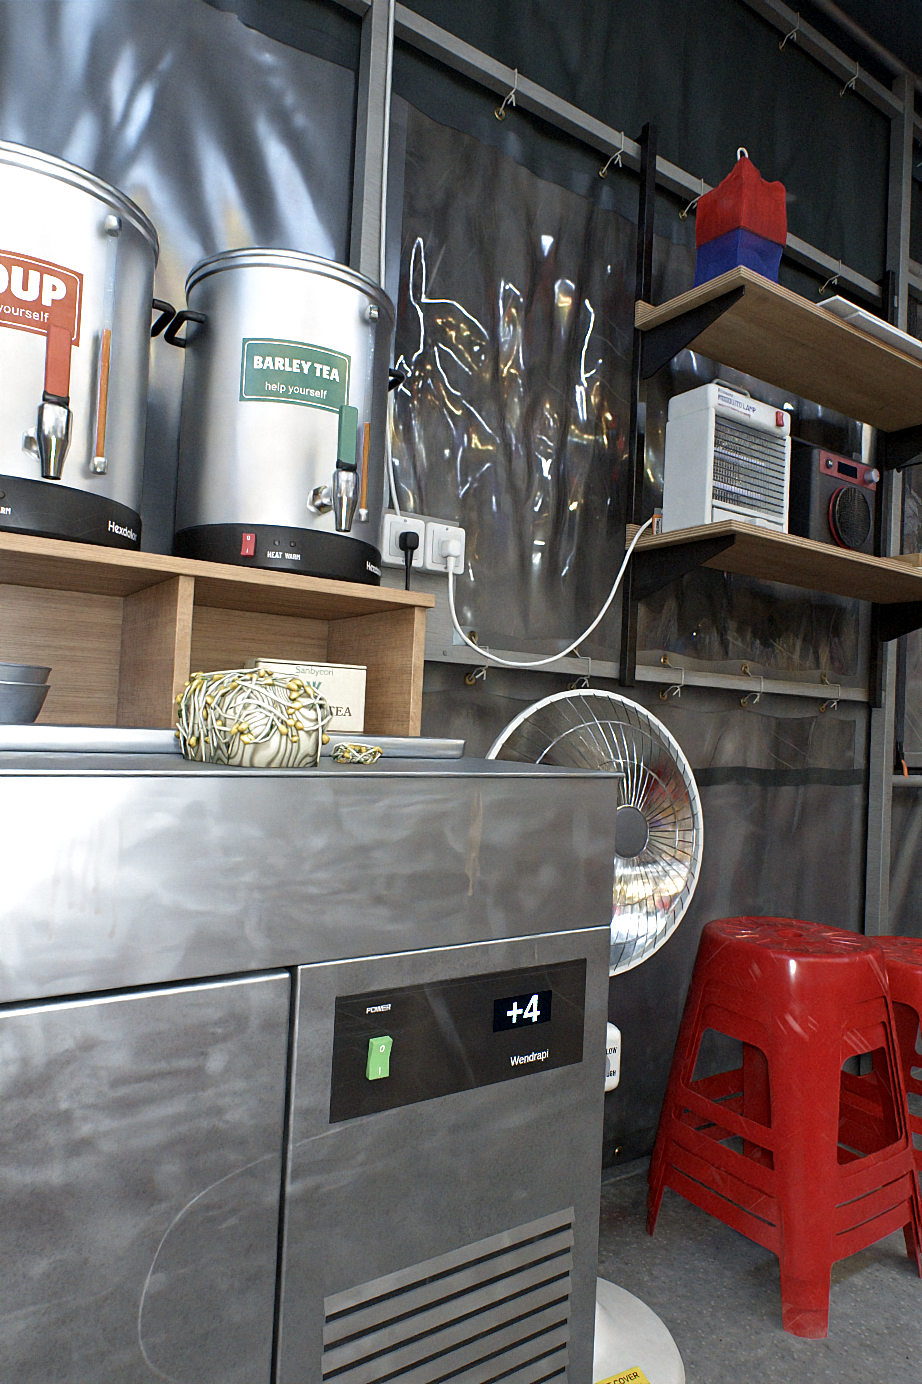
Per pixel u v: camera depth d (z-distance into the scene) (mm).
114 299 842
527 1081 709
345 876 615
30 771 496
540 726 1215
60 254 798
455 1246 669
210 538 935
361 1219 623
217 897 563
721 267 1541
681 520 1512
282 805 588
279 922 587
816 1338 1273
